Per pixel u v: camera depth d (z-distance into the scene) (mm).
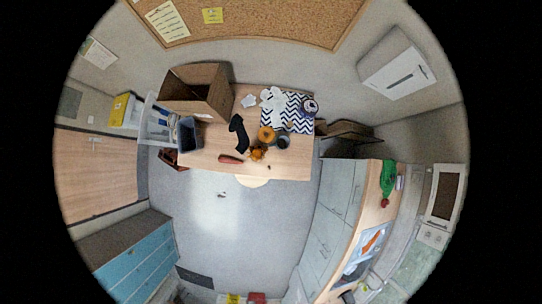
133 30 166
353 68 446
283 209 1515
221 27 322
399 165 632
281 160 792
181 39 345
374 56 271
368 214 618
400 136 726
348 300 434
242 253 1485
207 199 1512
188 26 281
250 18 284
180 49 420
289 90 808
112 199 747
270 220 1509
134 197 1172
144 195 1400
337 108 974
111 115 667
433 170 240
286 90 808
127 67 392
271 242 1496
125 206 955
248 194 1519
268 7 230
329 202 1113
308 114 688
